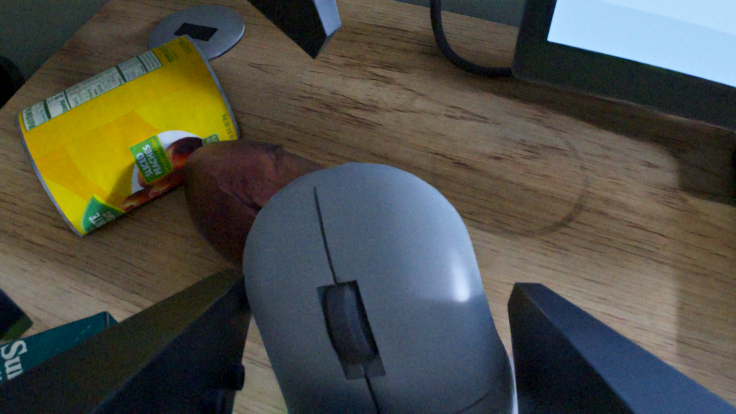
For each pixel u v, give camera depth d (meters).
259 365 0.258
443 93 0.367
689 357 0.257
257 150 0.261
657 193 0.317
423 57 0.389
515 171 0.327
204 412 0.099
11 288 0.281
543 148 0.338
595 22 0.183
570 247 0.296
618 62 0.192
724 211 0.309
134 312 0.274
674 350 0.259
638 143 0.341
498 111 0.357
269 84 0.373
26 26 0.726
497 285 0.283
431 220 0.112
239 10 0.427
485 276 0.286
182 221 0.307
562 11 0.184
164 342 0.081
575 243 0.297
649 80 0.193
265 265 0.121
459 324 0.113
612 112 0.357
